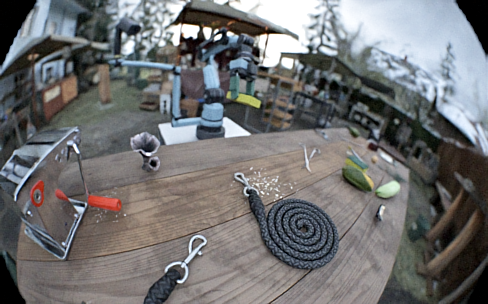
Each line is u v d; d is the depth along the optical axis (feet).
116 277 0.514
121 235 0.728
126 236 0.737
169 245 0.789
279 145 2.172
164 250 0.754
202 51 2.253
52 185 0.421
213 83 2.291
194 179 1.307
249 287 0.682
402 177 2.259
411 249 3.269
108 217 0.786
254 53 13.160
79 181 0.906
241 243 0.909
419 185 8.141
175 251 0.769
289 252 0.846
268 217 1.060
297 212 1.142
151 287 0.505
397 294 2.002
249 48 1.548
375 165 2.379
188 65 10.309
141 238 0.765
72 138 0.606
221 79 10.476
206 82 2.296
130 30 1.031
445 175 6.424
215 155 1.672
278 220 1.041
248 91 1.809
